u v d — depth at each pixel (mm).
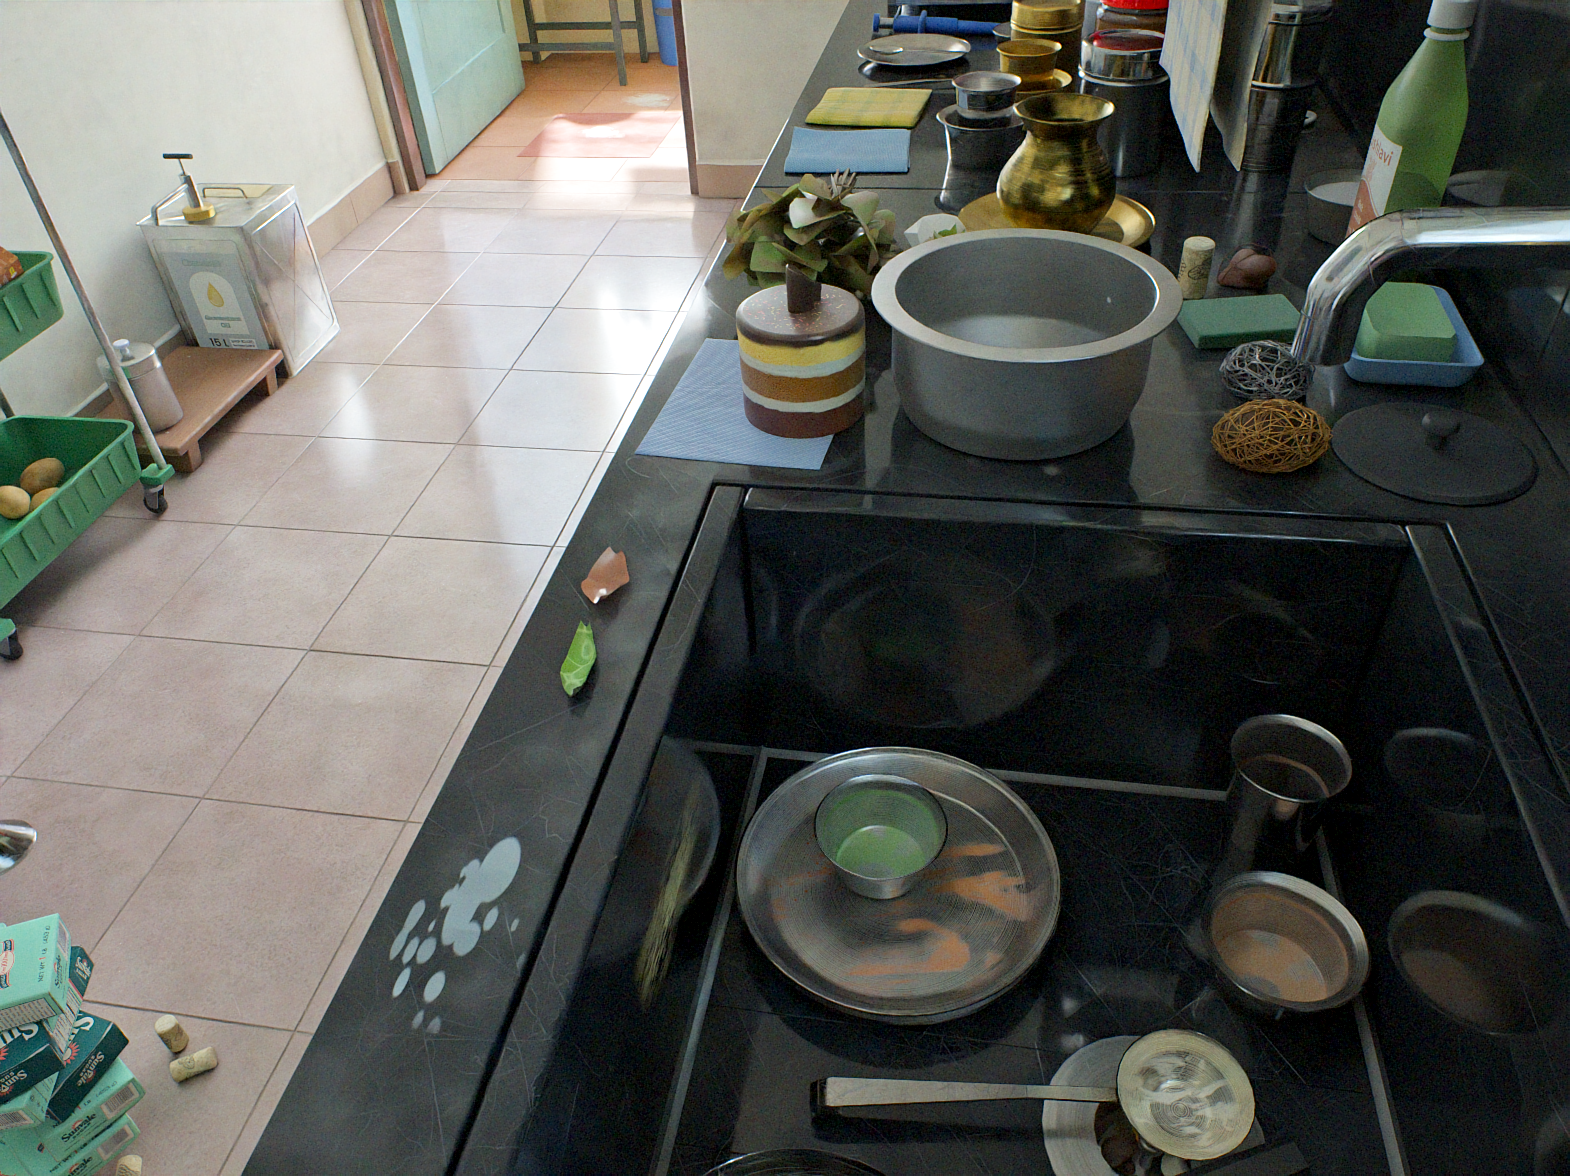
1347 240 431
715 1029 693
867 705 816
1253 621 710
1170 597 709
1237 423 712
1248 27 594
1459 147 896
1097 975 708
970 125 1132
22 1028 1056
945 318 836
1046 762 821
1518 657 579
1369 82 1130
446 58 3557
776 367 743
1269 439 703
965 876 757
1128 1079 643
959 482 725
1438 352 776
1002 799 786
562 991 463
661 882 592
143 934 1427
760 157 3172
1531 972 488
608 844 519
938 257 801
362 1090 433
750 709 806
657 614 641
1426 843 606
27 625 1918
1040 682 773
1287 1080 650
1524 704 559
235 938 1415
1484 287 832
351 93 3169
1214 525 679
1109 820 799
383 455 2276
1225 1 555
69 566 2041
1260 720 735
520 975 469
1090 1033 679
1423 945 601
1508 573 629
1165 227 1015
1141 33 1094
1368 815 694
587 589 650
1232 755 711
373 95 3253
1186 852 775
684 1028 670
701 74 3058
